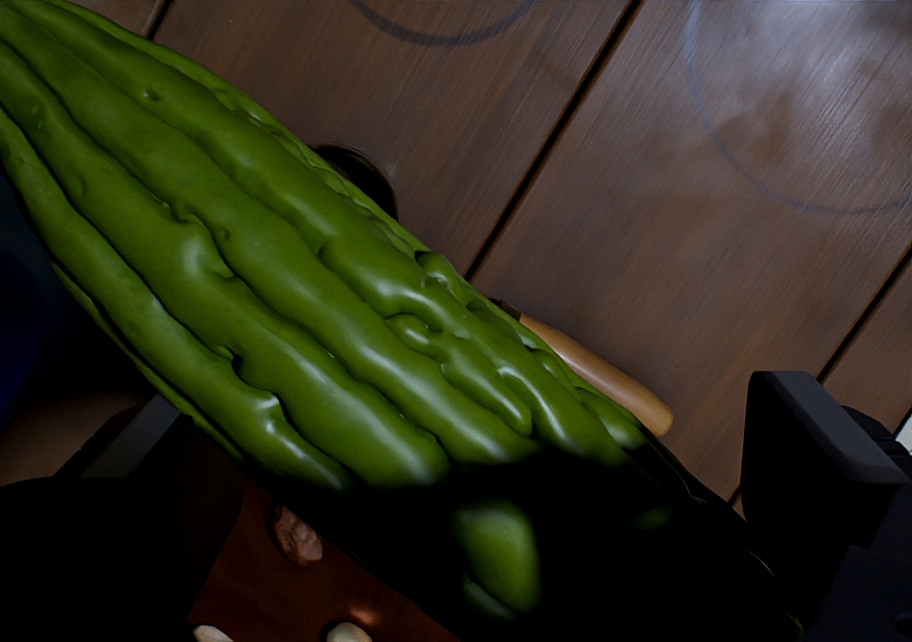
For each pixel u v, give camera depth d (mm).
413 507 104
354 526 107
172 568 107
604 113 323
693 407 352
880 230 336
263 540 358
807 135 327
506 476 106
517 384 109
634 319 342
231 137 104
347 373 103
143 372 113
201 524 117
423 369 104
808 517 108
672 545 115
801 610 110
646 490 114
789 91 323
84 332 338
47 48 103
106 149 101
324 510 107
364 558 110
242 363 102
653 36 317
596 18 314
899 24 318
